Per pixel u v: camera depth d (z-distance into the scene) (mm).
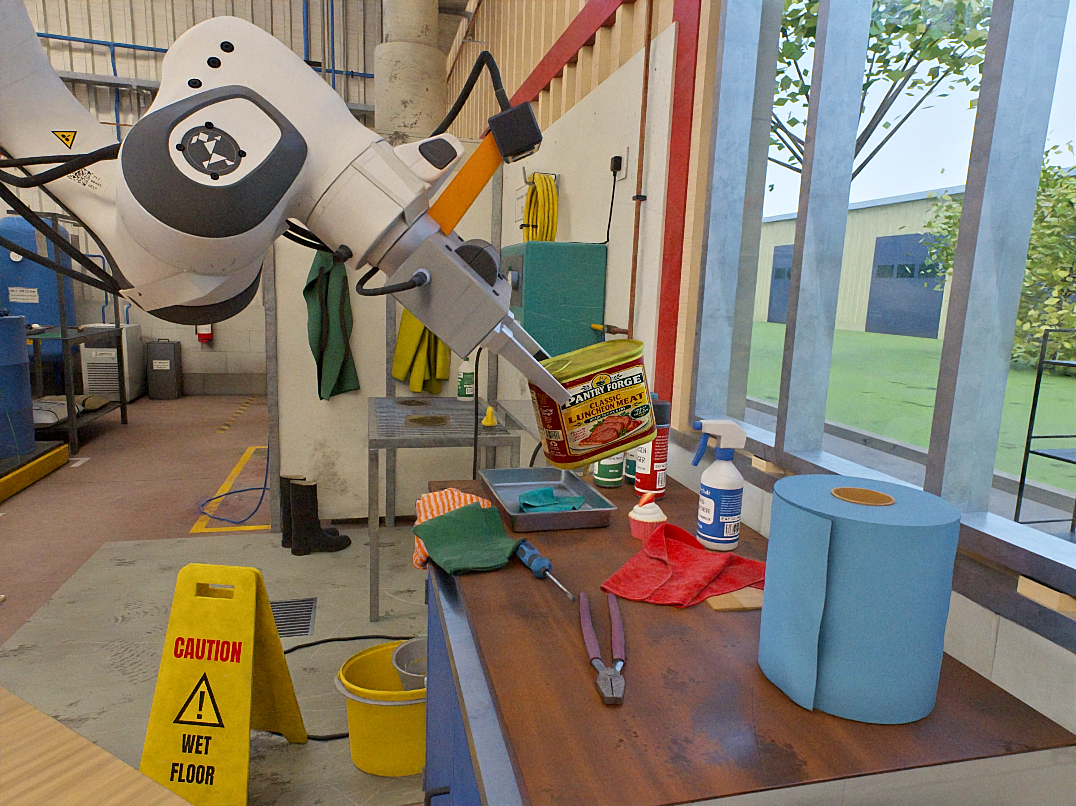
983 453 932
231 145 422
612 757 658
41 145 482
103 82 6966
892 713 725
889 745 695
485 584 1023
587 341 2131
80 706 2191
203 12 7283
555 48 2710
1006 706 772
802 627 741
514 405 2701
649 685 779
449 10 4699
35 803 546
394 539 3669
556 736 685
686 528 1300
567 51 2553
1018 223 883
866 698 723
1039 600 789
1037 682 789
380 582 3141
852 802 655
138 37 7180
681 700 753
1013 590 817
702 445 1186
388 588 3082
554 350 2110
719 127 1503
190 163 409
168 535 3630
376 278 3631
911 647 715
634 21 2023
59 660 2443
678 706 742
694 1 1578
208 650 1754
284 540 3499
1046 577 790
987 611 849
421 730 1906
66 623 2696
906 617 707
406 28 3710
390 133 3604
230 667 1745
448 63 6197
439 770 1325
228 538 3605
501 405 2670
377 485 2689
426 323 481
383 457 3799
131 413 6705
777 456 1287
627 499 1466
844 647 723
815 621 723
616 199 2034
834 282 1235
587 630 867
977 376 908
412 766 1922
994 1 853
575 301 2100
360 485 3794
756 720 724
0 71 463
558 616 933
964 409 912
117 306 6061
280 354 3577
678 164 1656
